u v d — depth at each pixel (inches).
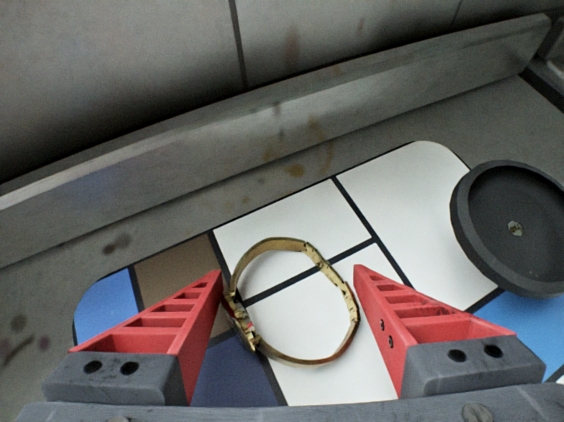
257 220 6.52
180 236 6.60
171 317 3.83
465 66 7.34
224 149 6.32
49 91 4.75
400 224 6.31
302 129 6.83
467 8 7.02
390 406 2.20
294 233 6.33
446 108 8.21
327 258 6.02
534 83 9.33
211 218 6.79
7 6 3.53
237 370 5.07
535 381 2.58
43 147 5.49
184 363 3.23
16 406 4.94
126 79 5.21
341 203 6.63
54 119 5.18
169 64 5.34
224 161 6.63
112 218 6.57
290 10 5.42
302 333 5.33
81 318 5.61
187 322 3.68
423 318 3.48
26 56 4.16
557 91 8.69
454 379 2.55
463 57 7.00
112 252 6.48
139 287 5.89
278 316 5.51
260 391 4.89
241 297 5.71
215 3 4.79
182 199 7.08
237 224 6.50
